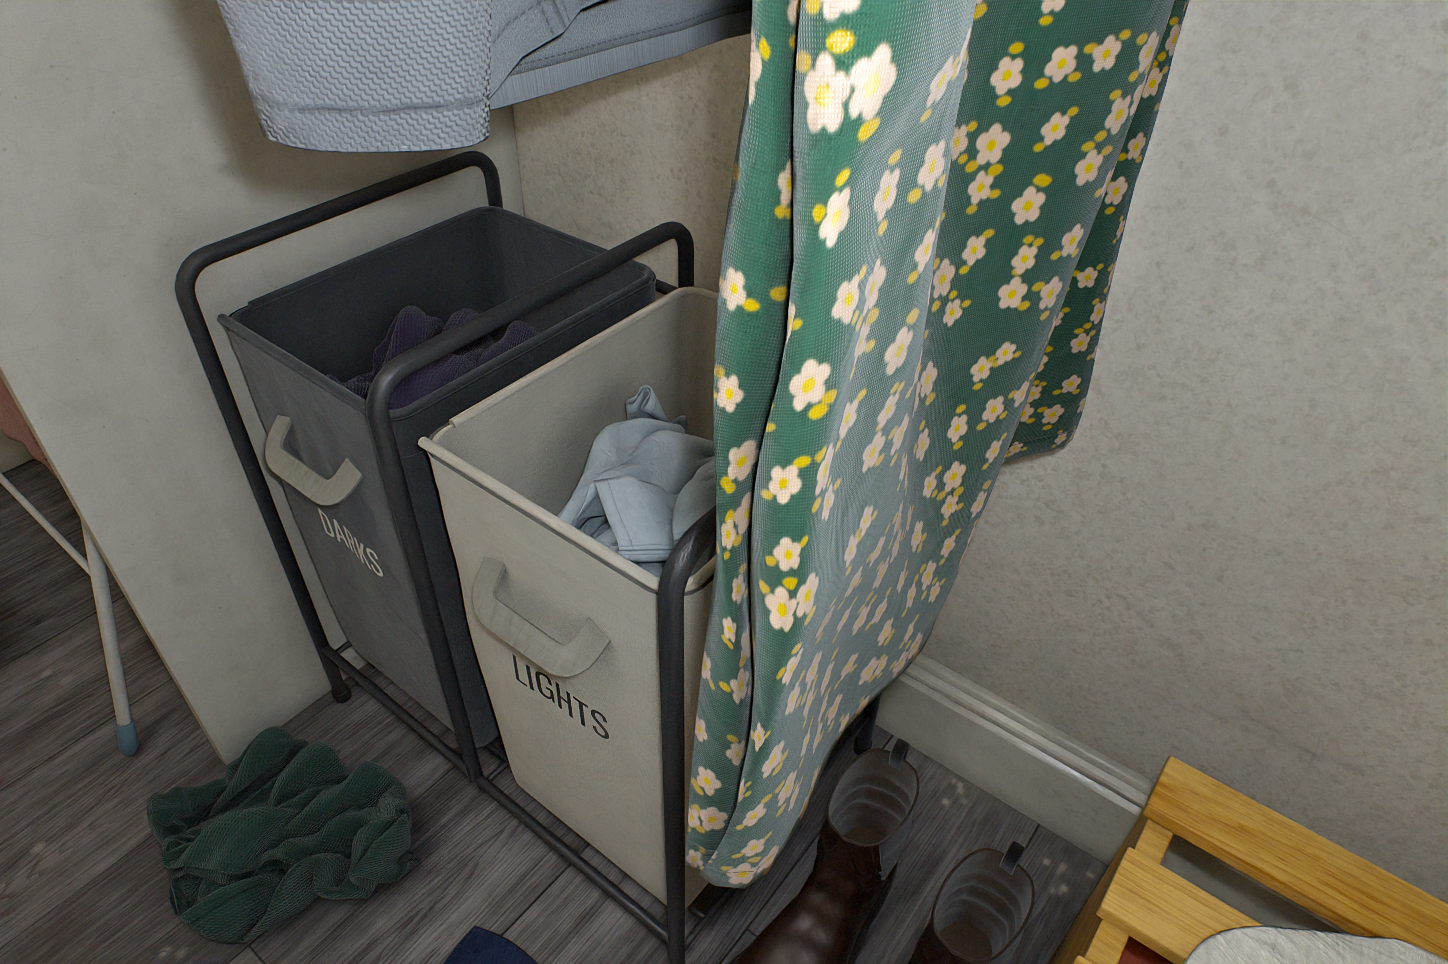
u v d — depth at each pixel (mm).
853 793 939
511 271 1029
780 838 410
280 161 826
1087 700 921
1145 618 827
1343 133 552
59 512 1407
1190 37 578
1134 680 870
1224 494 720
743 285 263
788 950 861
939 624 1002
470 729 909
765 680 326
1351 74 535
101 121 697
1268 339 641
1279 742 802
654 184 937
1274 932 536
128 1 677
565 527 604
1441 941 534
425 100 332
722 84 823
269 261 858
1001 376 460
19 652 1195
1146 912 548
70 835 1000
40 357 732
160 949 909
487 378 752
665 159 911
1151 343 696
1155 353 698
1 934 914
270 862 930
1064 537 839
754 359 279
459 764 967
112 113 701
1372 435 628
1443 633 664
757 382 284
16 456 1481
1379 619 690
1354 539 672
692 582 568
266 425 870
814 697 389
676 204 932
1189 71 588
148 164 738
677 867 724
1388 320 587
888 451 343
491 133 1003
